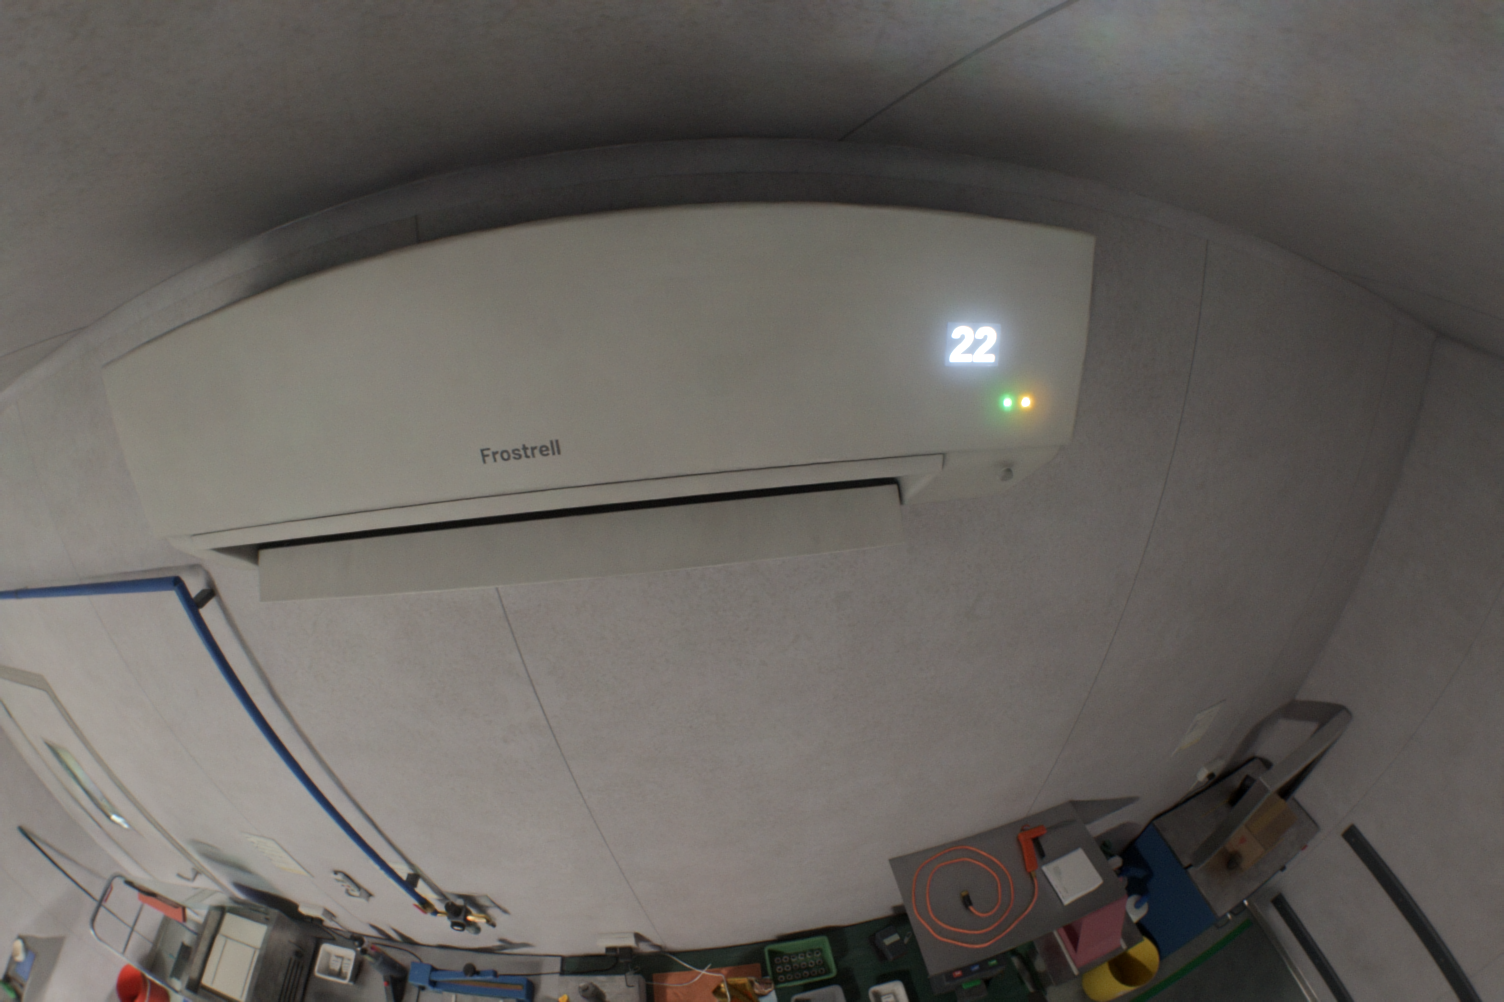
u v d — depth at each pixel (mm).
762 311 355
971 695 955
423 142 305
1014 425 429
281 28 93
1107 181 511
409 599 662
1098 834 1582
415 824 902
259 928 930
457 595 673
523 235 302
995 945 967
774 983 1258
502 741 812
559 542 498
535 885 1067
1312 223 377
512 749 825
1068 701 1048
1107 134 328
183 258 321
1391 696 1088
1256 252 628
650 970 1308
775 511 530
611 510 563
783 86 308
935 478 489
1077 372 416
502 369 339
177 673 631
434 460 357
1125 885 1596
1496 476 648
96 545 478
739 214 322
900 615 821
